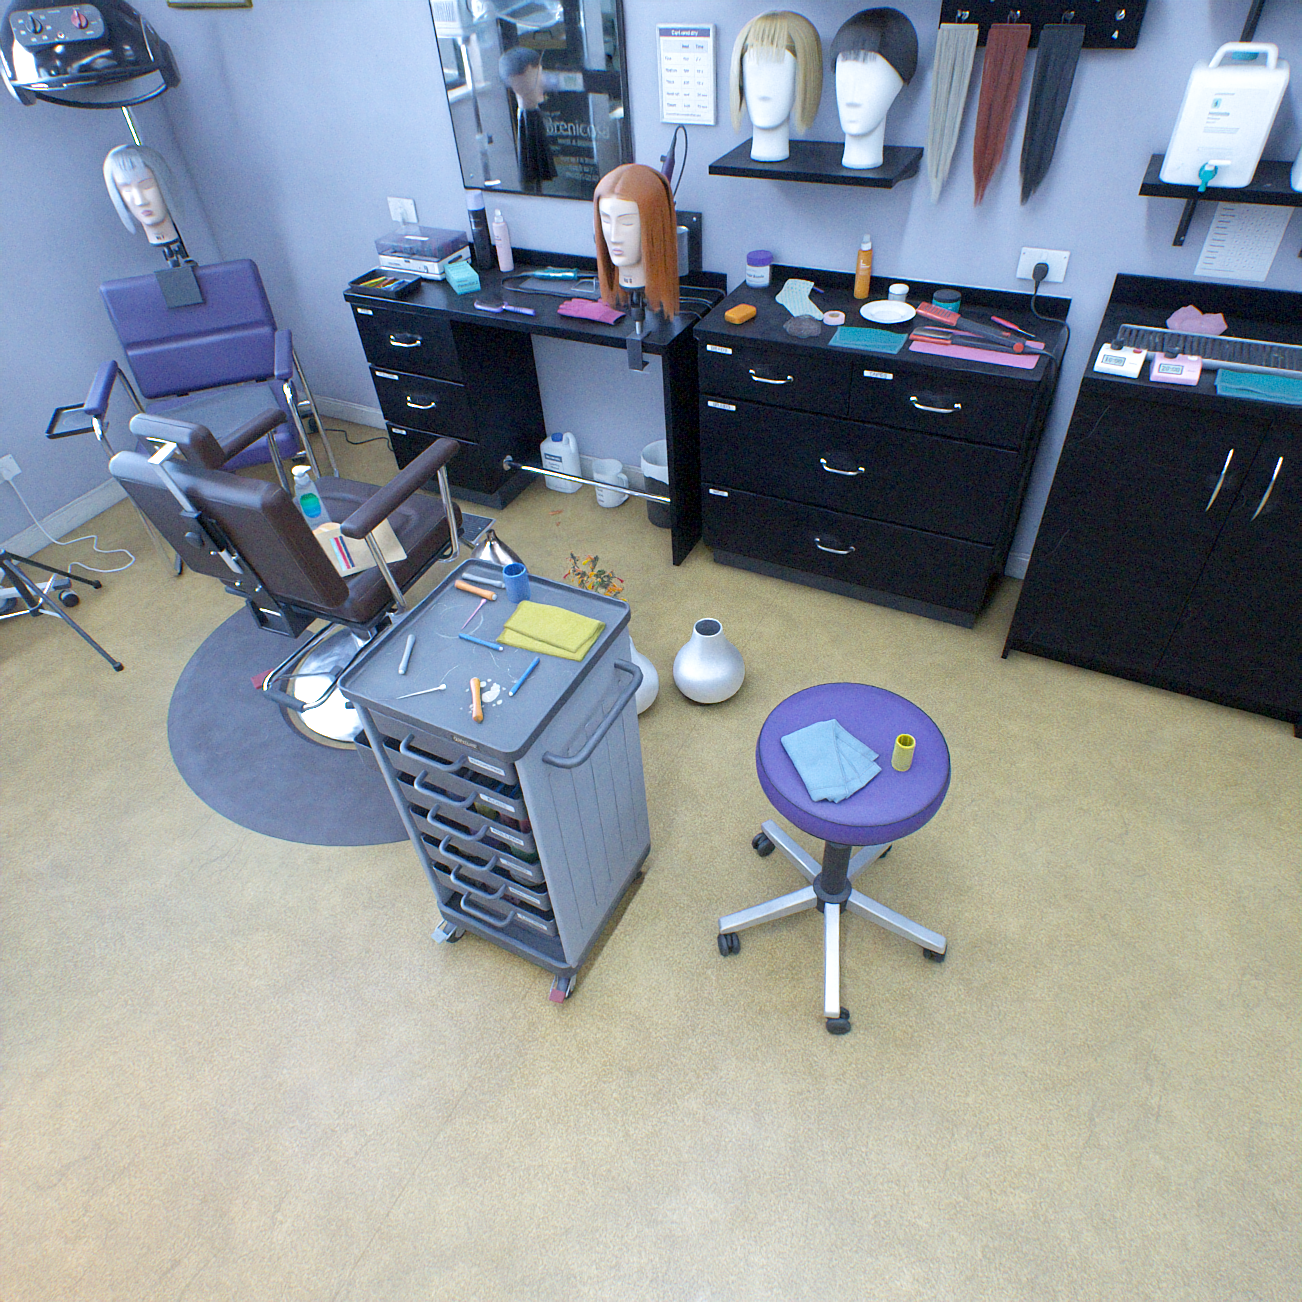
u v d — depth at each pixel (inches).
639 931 78.71
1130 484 80.93
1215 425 74.45
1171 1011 70.67
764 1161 64.53
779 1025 71.78
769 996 73.61
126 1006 76.48
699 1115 67.12
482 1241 61.92
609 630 60.73
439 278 113.00
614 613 62.03
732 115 84.02
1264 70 65.73
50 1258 62.78
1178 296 83.84
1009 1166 63.32
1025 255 88.00
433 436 122.92
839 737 61.66
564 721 57.21
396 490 80.47
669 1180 64.00
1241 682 88.24
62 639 114.26
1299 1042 68.33
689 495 113.92
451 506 89.67
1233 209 78.24
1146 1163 62.93
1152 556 84.29
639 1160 65.09
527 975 76.30
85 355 128.71
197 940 80.79
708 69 90.70
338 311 138.88
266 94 119.12
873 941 76.64
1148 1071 67.45
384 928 80.51
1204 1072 67.15
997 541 95.28
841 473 95.09
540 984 75.62
